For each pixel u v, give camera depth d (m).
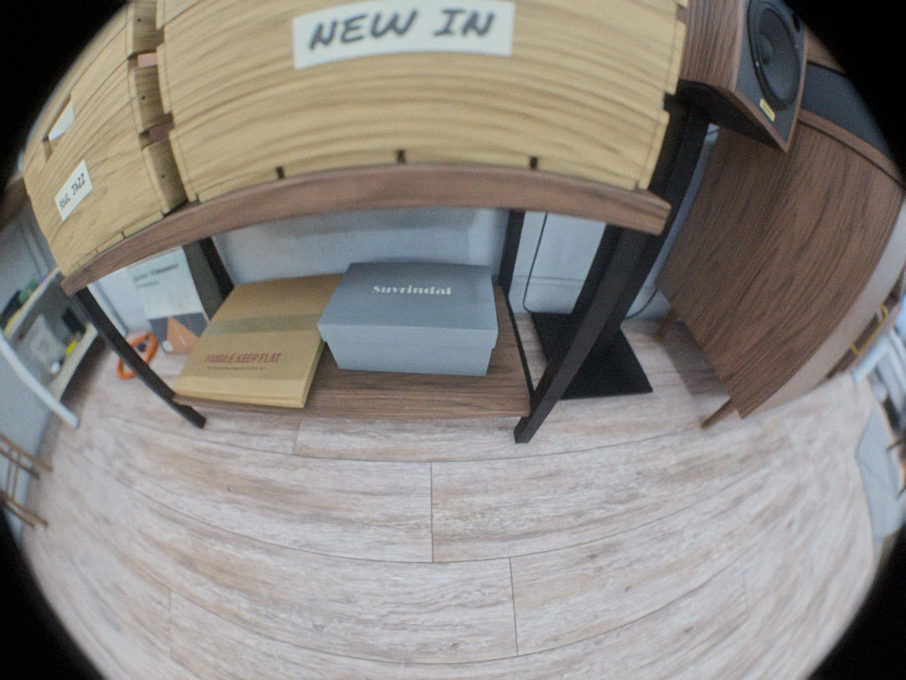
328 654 0.222
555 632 0.265
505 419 0.525
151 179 0.097
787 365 0.236
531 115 0.117
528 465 0.463
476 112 0.117
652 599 0.274
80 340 0.392
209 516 0.331
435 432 0.501
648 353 0.662
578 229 0.556
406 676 0.214
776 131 0.108
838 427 0.410
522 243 0.588
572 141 0.127
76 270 0.109
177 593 0.202
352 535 0.366
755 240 0.278
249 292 0.534
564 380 0.327
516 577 0.333
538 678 0.209
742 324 0.339
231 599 0.241
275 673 0.169
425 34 0.078
